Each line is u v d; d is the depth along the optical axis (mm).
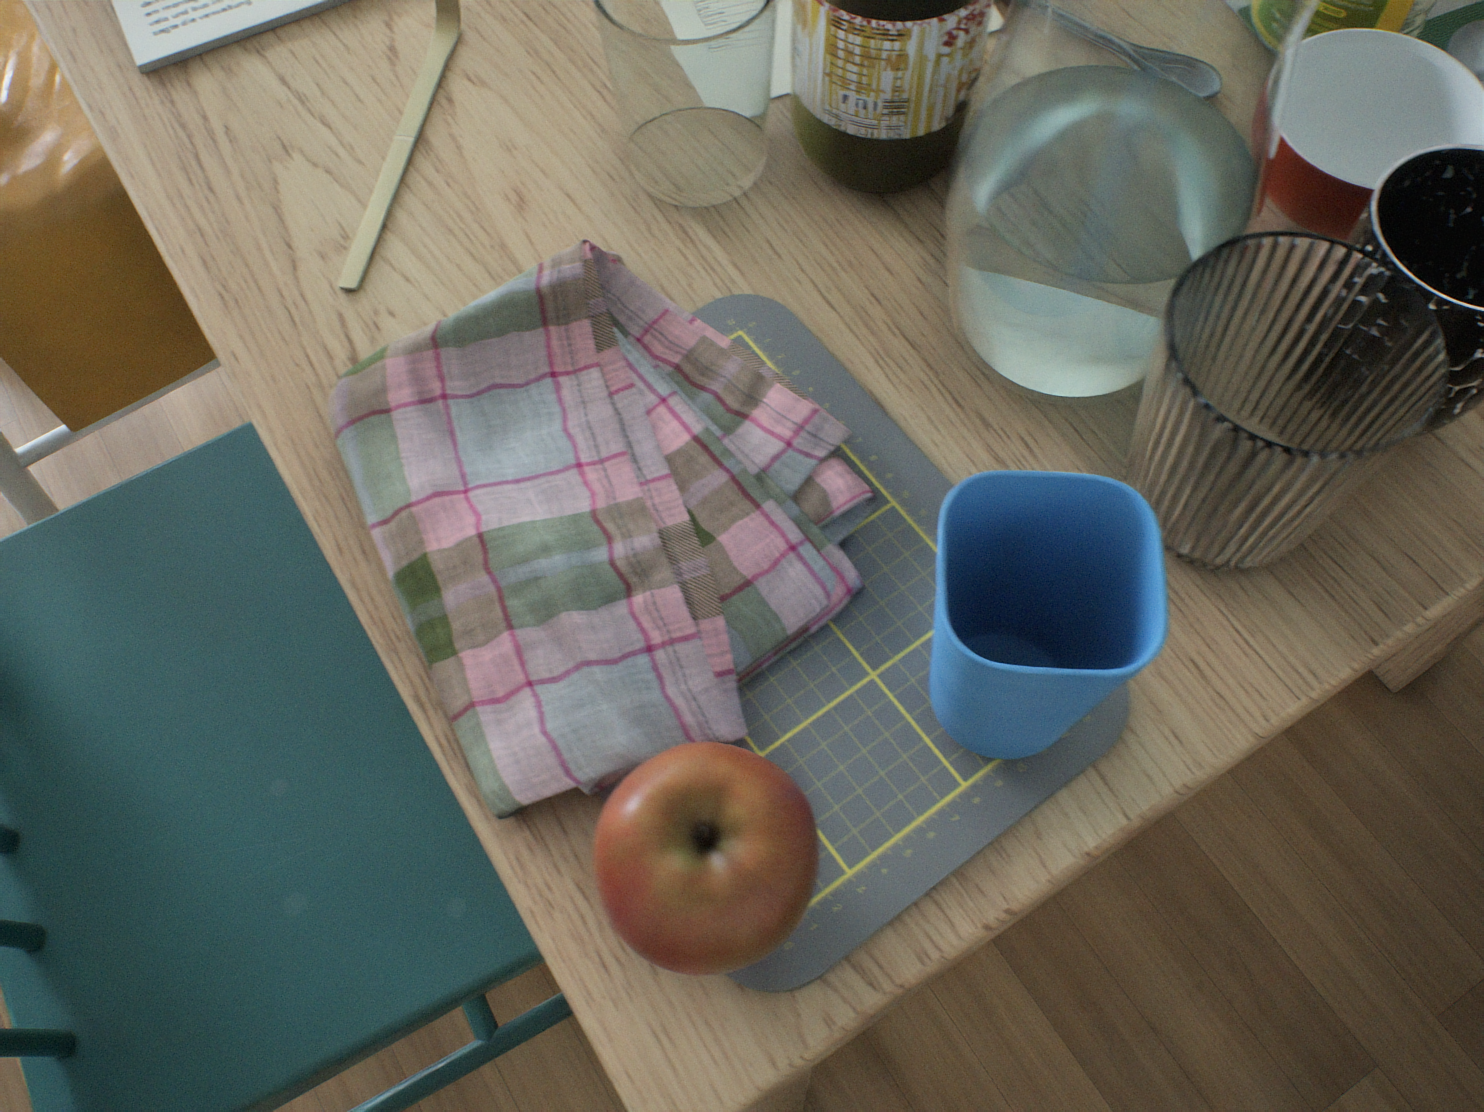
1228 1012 1113
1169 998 1119
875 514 490
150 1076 681
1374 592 474
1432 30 605
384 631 475
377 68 611
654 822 371
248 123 596
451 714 446
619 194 571
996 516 399
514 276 551
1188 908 1154
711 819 376
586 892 429
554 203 570
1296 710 454
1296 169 504
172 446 1406
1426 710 1236
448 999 697
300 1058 684
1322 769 1211
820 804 438
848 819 435
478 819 441
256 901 723
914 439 508
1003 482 384
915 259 551
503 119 594
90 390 1103
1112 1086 1087
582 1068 1103
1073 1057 1099
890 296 542
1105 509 389
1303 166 501
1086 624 427
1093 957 1136
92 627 804
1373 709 1237
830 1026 408
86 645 798
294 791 752
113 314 1059
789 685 458
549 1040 1114
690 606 457
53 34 627
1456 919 1145
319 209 571
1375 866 1168
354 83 607
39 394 1077
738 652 455
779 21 619
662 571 461
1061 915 1154
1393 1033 1102
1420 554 480
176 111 601
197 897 724
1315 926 1145
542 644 446
